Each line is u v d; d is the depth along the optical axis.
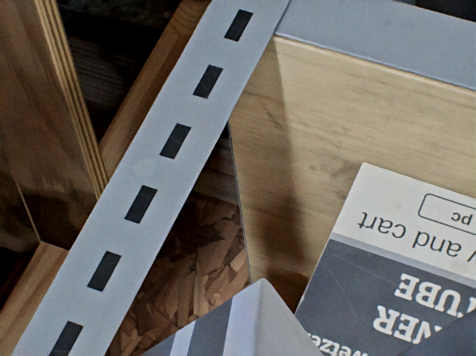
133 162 0.618
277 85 0.693
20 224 1.015
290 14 0.665
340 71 0.660
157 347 0.114
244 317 0.105
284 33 0.658
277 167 0.761
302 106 0.699
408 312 0.668
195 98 0.637
